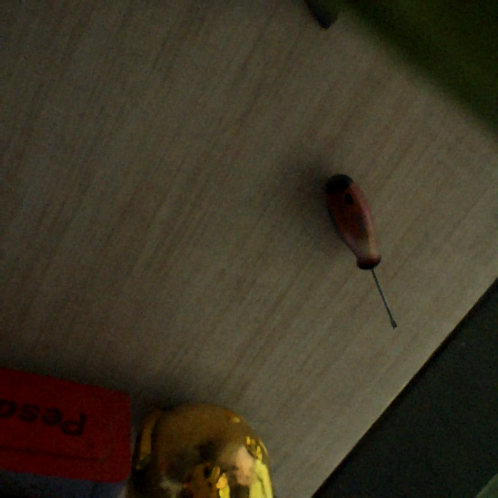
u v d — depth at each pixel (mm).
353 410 411
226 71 252
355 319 360
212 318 327
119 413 302
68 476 245
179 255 297
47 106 239
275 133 274
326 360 374
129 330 315
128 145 257
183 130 261
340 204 282
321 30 253
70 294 292
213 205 287
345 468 1269
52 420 270
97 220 273
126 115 250
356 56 265
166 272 301
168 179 272
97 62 235
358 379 394
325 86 268
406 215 325
